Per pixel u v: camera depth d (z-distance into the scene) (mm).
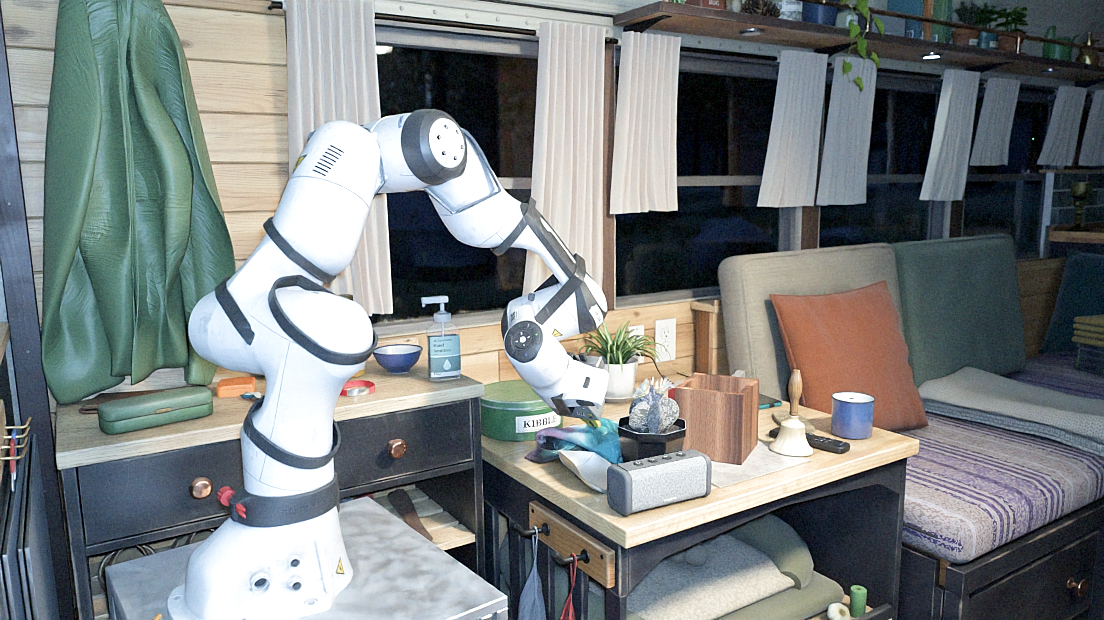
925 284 2354
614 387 1848
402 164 1066
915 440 1559
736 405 1410
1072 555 1827
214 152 1438
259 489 947
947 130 2580
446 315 1444
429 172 1060
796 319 1933
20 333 1308
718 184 2188
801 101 2174
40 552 1064
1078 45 2719
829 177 2304
